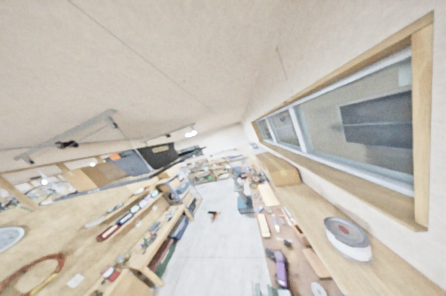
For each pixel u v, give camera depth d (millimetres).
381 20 165
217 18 275
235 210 2550
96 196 1609
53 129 573
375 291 272
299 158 747
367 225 383
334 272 322
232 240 1869
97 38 241
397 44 173
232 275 1415
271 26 346
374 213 333
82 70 303
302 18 272
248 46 403
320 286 712
